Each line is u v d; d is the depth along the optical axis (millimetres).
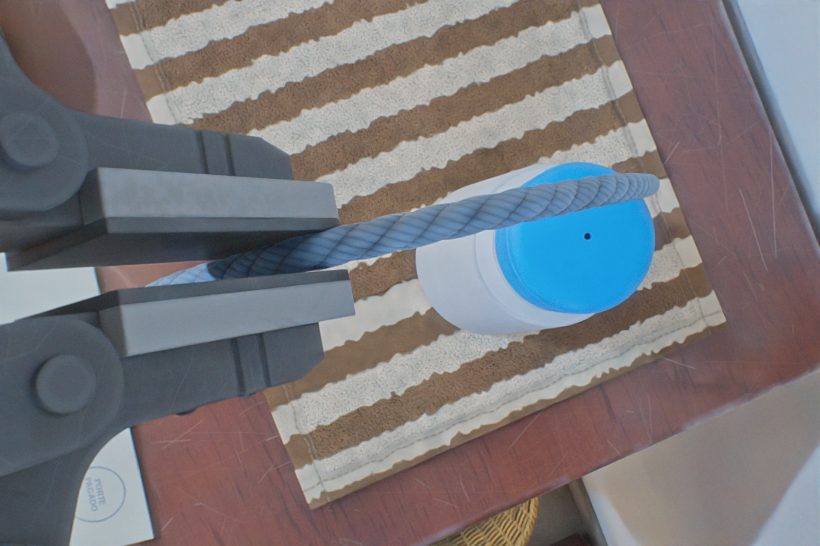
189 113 263
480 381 270
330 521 266
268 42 267
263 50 266
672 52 286
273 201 84
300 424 263
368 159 269
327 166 267
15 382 55
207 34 265
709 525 572
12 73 65
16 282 256
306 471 263
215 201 77
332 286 90
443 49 273
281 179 86
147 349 66
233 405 264
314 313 86
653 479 666
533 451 275
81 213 68
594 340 275
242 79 265
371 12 271
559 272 162
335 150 268
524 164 275
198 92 264
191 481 261
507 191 94
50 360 56
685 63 286
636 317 277
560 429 276
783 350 286
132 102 264
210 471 262
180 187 73
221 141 84
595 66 279
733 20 310
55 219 65
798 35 277
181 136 79
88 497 256
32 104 61
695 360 282
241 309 77
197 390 75
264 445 264
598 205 107
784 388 385
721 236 285
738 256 286
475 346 271
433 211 90
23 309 256
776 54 292
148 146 75
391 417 266
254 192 82
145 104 264
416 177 271
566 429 276
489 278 188
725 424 472
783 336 286
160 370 72
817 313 288
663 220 280
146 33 262
